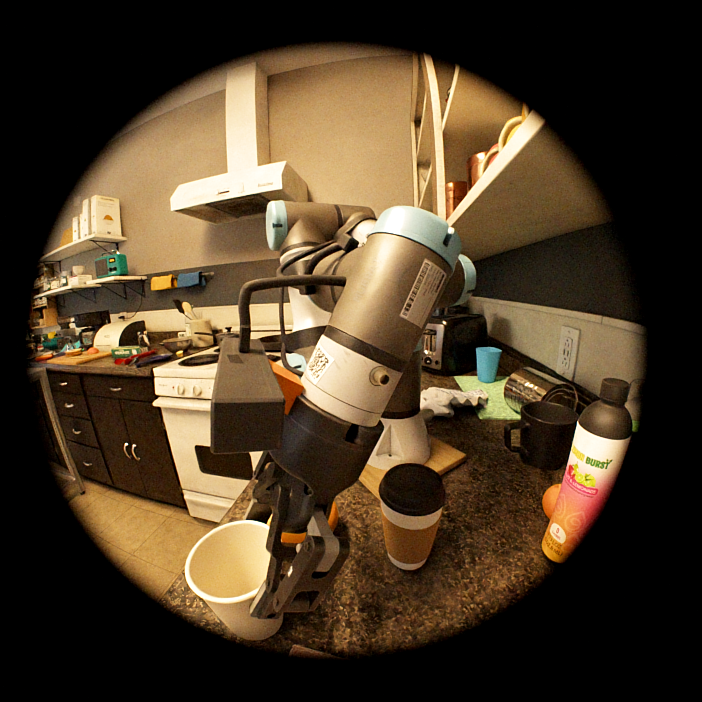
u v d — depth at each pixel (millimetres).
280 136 1413
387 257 159
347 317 166
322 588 143
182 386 1125
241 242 1601
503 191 305
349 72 1256
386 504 246
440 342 863
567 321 556
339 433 159
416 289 158
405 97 1241
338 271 201
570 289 547
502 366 917
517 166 231
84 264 1904
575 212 366
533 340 720
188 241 1670
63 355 1623
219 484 1231
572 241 523
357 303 164
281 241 390
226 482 1218
